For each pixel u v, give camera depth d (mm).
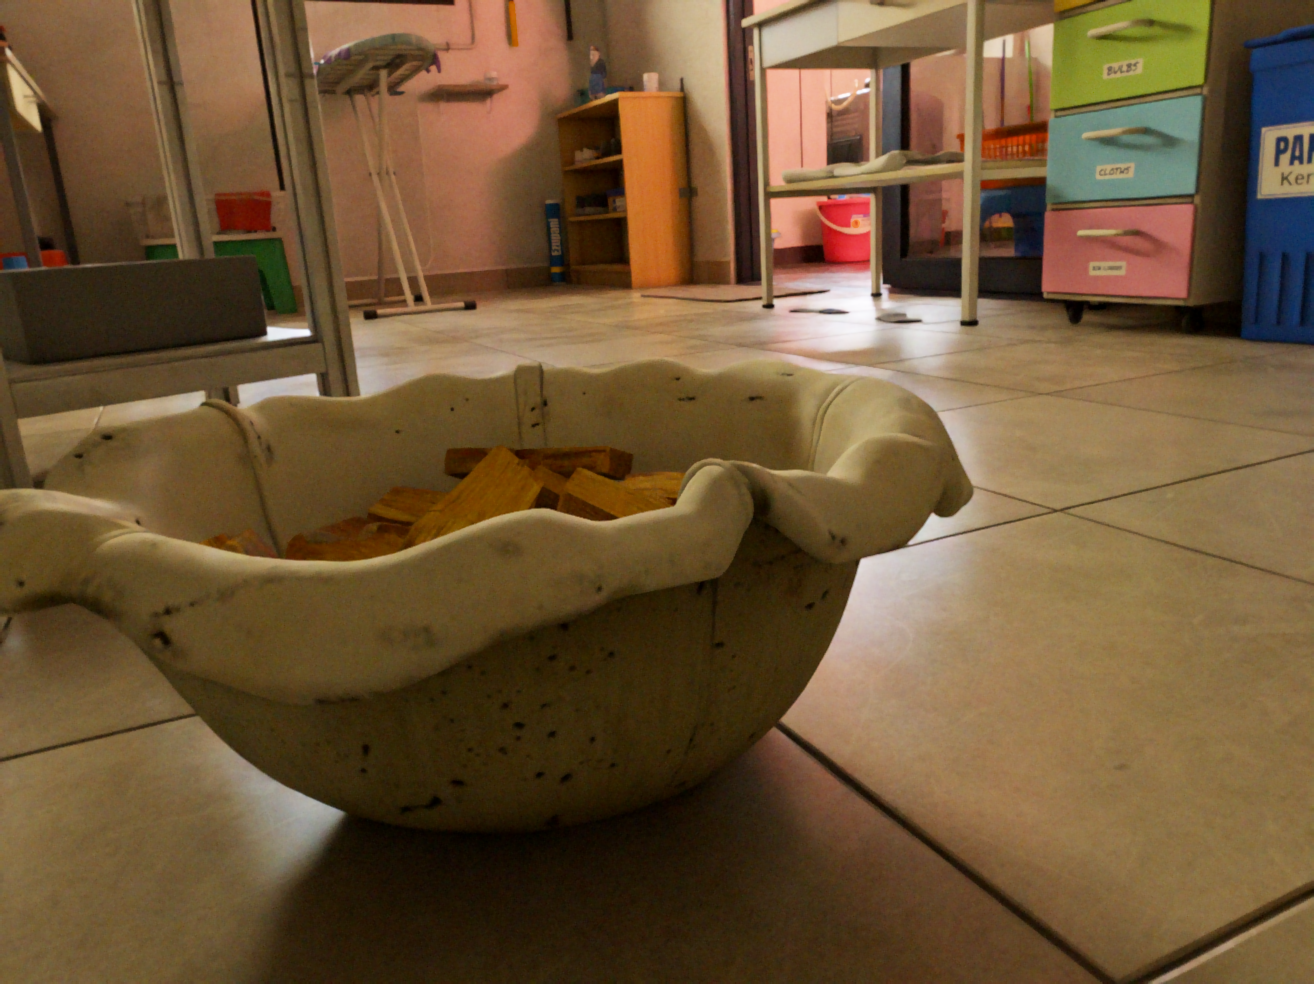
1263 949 343
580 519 293
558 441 623
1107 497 869
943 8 2068
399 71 3449
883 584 700
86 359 1108
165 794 487
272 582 288
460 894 399
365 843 437
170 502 465
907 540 340
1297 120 1557
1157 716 500
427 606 271
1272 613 612
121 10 3880
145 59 1438
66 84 3855
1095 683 538
